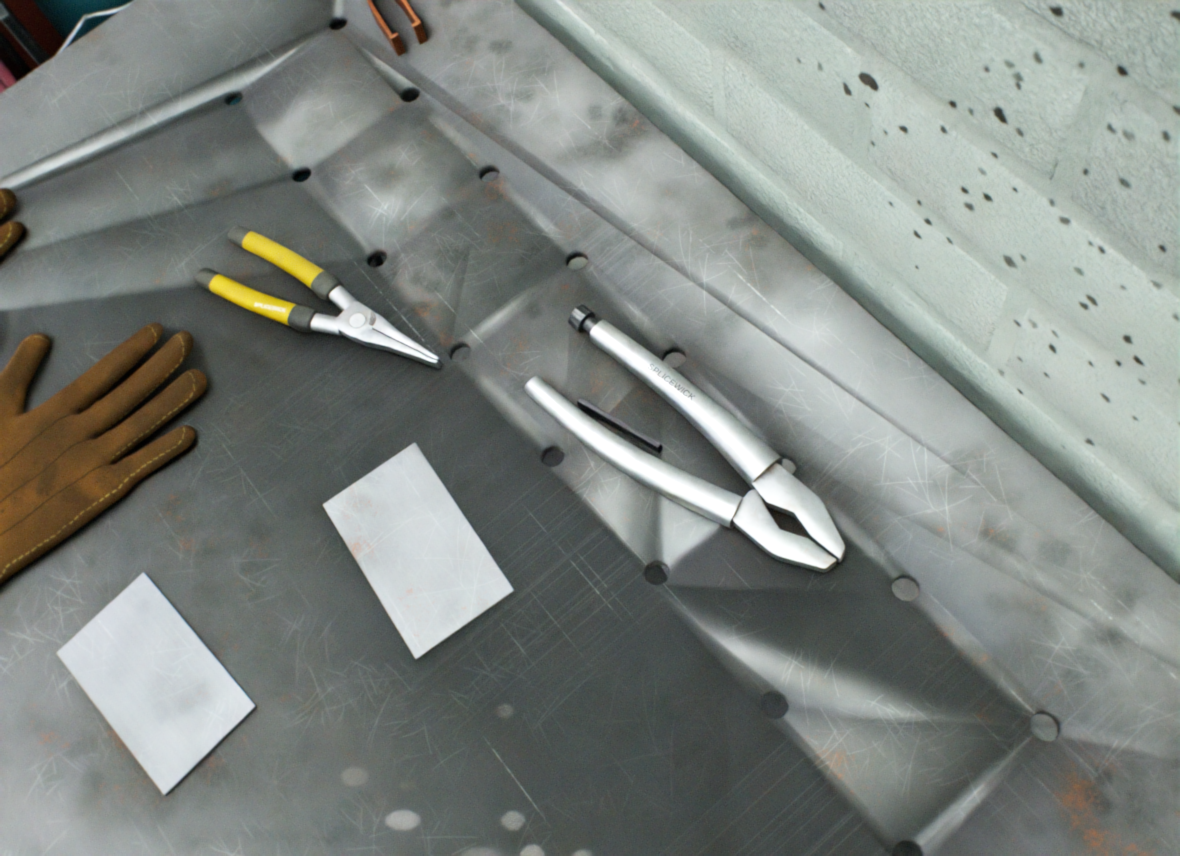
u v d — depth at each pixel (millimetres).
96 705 693
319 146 851
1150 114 450
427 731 659
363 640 688
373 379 761
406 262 796
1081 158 501
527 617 678
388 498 722
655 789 627
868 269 738
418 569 699
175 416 773
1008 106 516
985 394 720
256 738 673
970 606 641
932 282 680
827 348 720
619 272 766
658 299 753
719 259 758
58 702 701
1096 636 625
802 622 652
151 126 885
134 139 882
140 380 771
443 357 760
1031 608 636
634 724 643
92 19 1184
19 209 871
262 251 806
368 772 655
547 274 774
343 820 646
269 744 670
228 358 786
